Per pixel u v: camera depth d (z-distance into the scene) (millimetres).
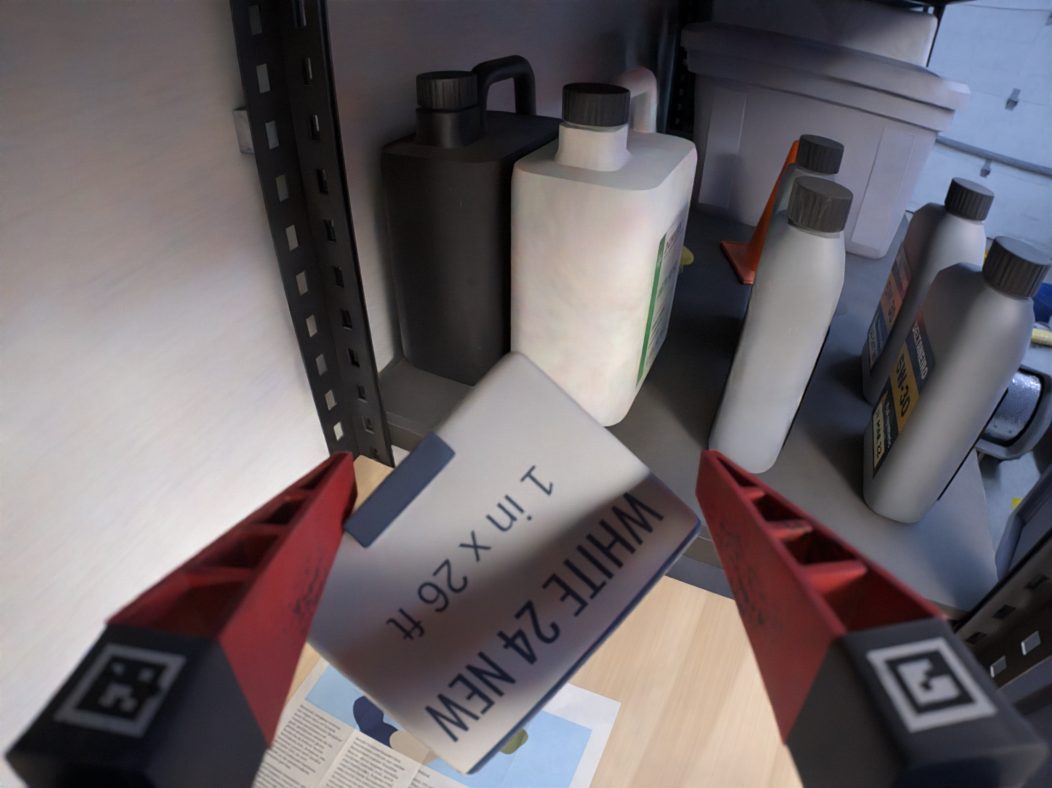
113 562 335
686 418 504
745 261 740
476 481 131
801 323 355
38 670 288
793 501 428
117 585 341
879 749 54
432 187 419
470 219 423
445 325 498
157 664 63
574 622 129
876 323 540
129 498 339
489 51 573
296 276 433
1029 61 2848
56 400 273
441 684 124
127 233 288
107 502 322
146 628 69
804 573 84
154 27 253
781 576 87
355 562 127
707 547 423
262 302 408
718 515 120
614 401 471
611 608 130
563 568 130
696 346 592
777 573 89
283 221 373
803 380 384
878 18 829
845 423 500
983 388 313
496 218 428
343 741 337
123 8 233
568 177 370
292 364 459
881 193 721
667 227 422
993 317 289
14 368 245
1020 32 2794
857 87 640
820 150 417
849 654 65
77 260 263
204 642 68
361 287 421
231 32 299
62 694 56
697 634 404
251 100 311
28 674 282
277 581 90
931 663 61
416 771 324
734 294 683
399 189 433
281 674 88
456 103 391
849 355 588
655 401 522
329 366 469
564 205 380
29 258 237
